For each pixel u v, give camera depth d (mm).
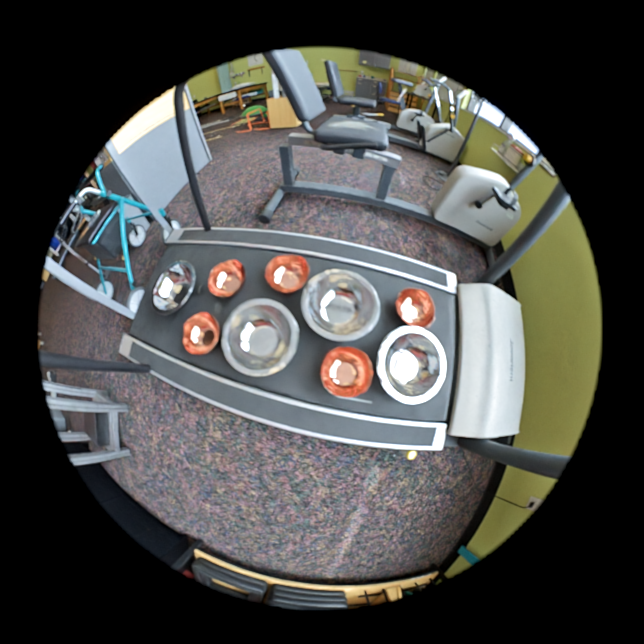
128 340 629
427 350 595
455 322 671
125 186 647
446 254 979
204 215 687
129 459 597
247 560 464
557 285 453
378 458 685
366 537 549
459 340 635
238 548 496
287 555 503
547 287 534
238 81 2030
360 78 1897
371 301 613
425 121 1302
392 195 1119
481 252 1009
